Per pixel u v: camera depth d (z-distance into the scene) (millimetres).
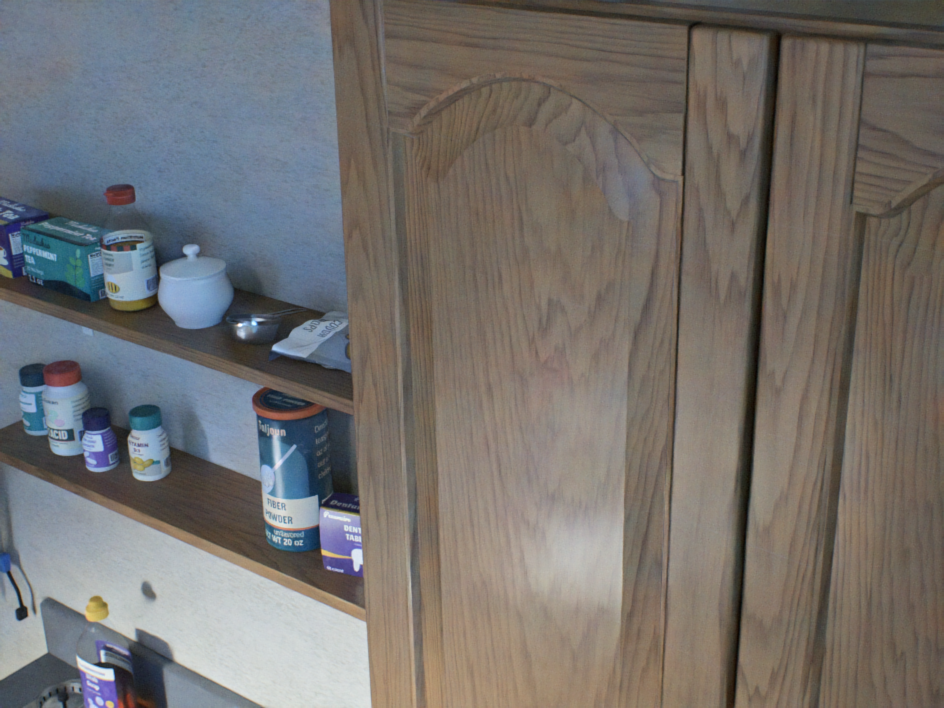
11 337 2083
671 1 925
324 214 1581
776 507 945
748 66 849
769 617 979
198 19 1603
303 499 1622
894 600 913
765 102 854
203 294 1564
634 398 992
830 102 825
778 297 890
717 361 935
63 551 2199
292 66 1535
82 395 1876
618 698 1099
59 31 1768
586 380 1012
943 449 855
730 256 902
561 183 967
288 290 1662
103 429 1831
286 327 1590
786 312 890
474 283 1048
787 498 937
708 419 955
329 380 1448
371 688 1292
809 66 825
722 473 963
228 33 1580
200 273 1562
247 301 1672
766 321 901
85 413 1835
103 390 1978
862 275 859
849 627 946
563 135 954
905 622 913
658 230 937
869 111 812
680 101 887
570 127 951
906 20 838
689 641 1032
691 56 871
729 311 916
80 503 2119
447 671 1218
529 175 982
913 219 826
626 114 915
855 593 933
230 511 1744
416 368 1127
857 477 905
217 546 1668
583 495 1051
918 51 783
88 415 1829
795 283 879
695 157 893
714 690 1033
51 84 1815
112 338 1921
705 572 1001
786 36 829
